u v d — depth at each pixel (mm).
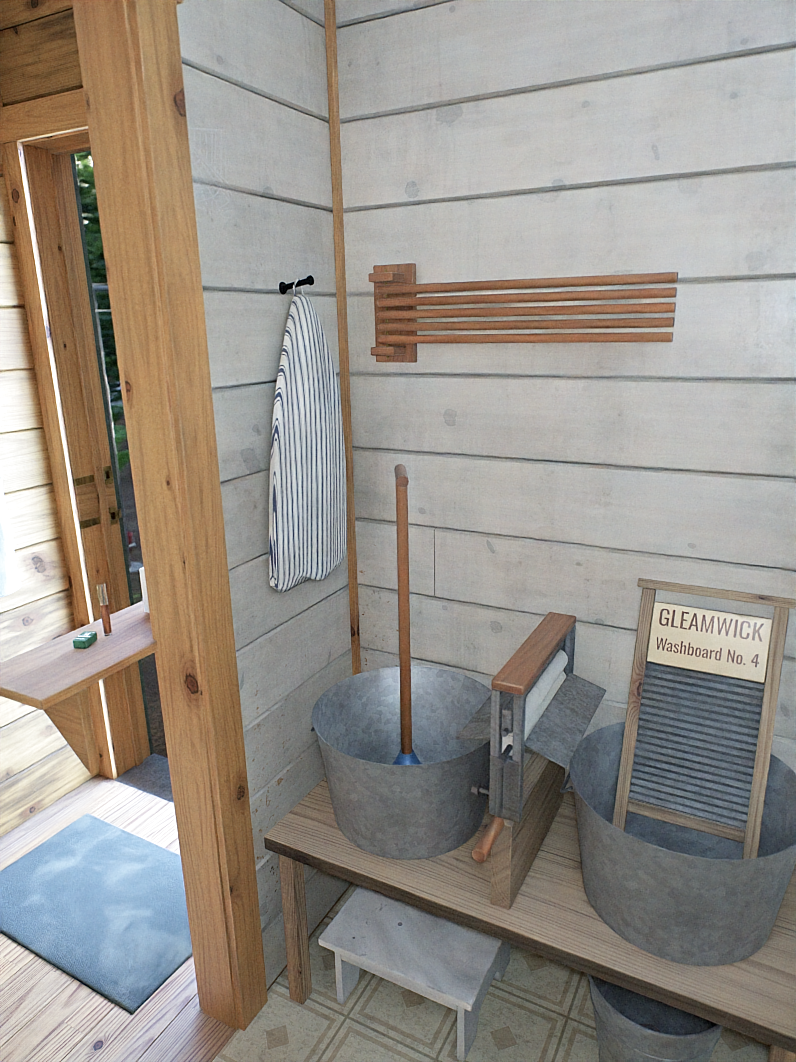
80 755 1328
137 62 1113
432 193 1525
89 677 1300
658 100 1293
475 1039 1628
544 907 1385
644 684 1499
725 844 1504
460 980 1545
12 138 2012
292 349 1451
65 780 2495
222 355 1365
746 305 1312
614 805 1551
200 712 1430
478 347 1566
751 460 1374
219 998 1657
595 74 1328
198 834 1535
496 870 1367
